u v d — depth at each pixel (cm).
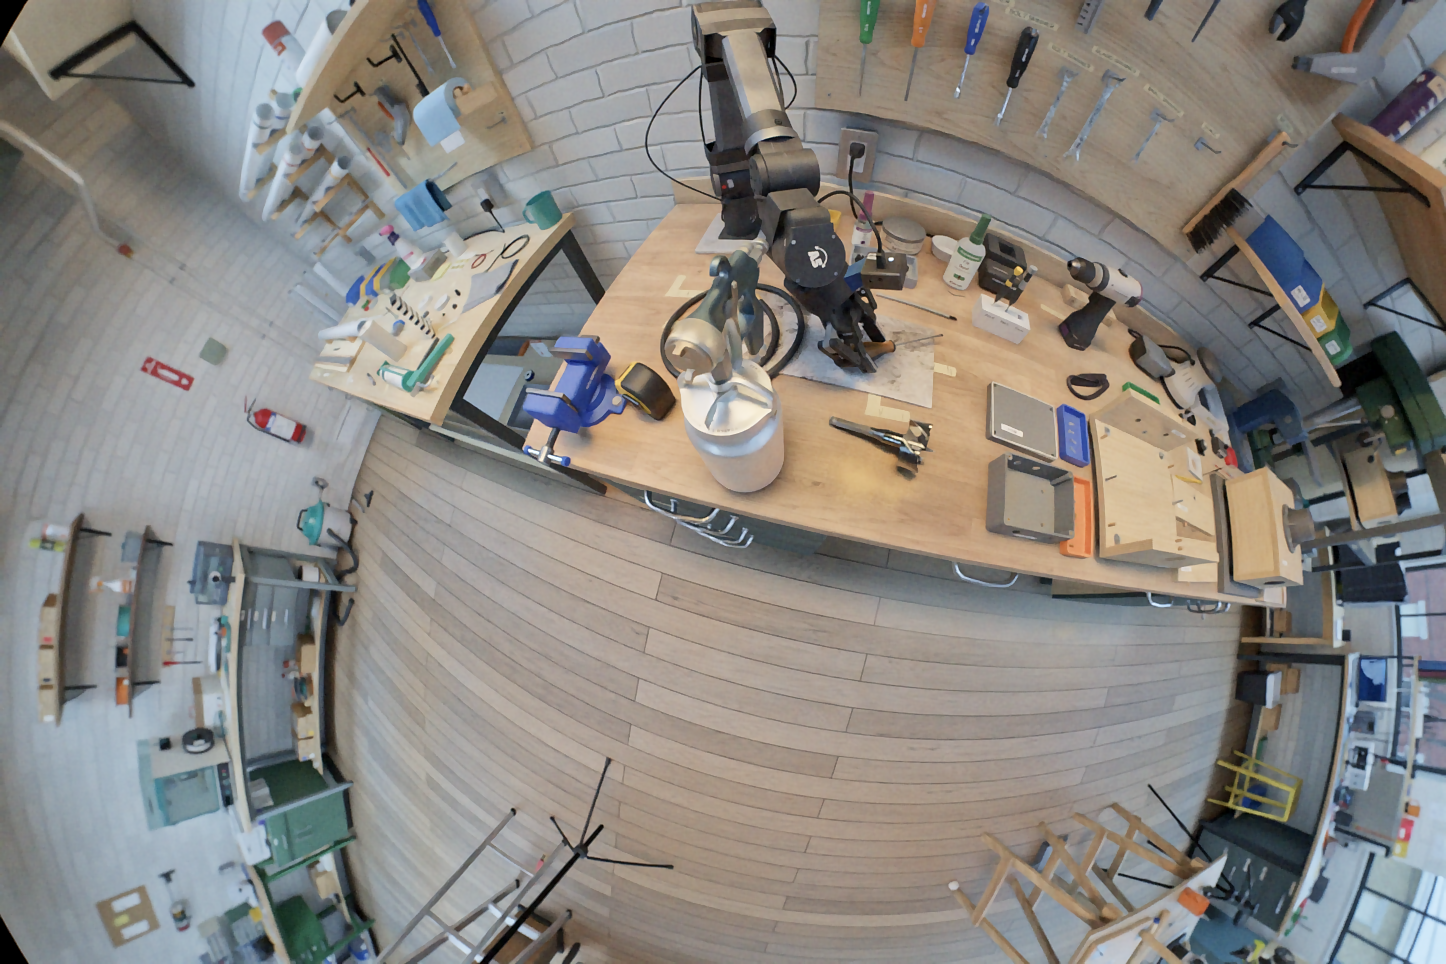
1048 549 40.0
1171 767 84.1
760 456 32.2
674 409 44.9
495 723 97.8
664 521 130.3
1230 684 94.6
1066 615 119.8
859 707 111.1
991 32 16.3
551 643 113.3
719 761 103.1
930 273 54.3
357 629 97.7
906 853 87.8
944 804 95.8
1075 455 43.9
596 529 128.5
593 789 93.8
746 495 41.7
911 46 22.5
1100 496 40.1
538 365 127.4
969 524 41.0
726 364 24.0
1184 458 45.4
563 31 18.0
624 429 44.0
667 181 58.4
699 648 116.8
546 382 124.4
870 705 111.3
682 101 38.0
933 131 38.1
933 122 34.8
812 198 23.3
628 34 22.2
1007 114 28.2
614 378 46.4
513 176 49.5
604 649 114.5
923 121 35.2
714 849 88.4
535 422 44.3
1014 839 85.3
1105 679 108.9
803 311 49.6
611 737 103.1
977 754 102.9
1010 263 49.3
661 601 121.4
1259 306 27.1
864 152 43.1
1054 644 116.1
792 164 22.1
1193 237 25.9
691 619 119.9
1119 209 33.2
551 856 68.7
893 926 70.6
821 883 82.8
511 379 125.5
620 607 119.9
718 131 32.8
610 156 49.8
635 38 23.3
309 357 70.6
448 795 76.4
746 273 21.9
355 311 64.5
